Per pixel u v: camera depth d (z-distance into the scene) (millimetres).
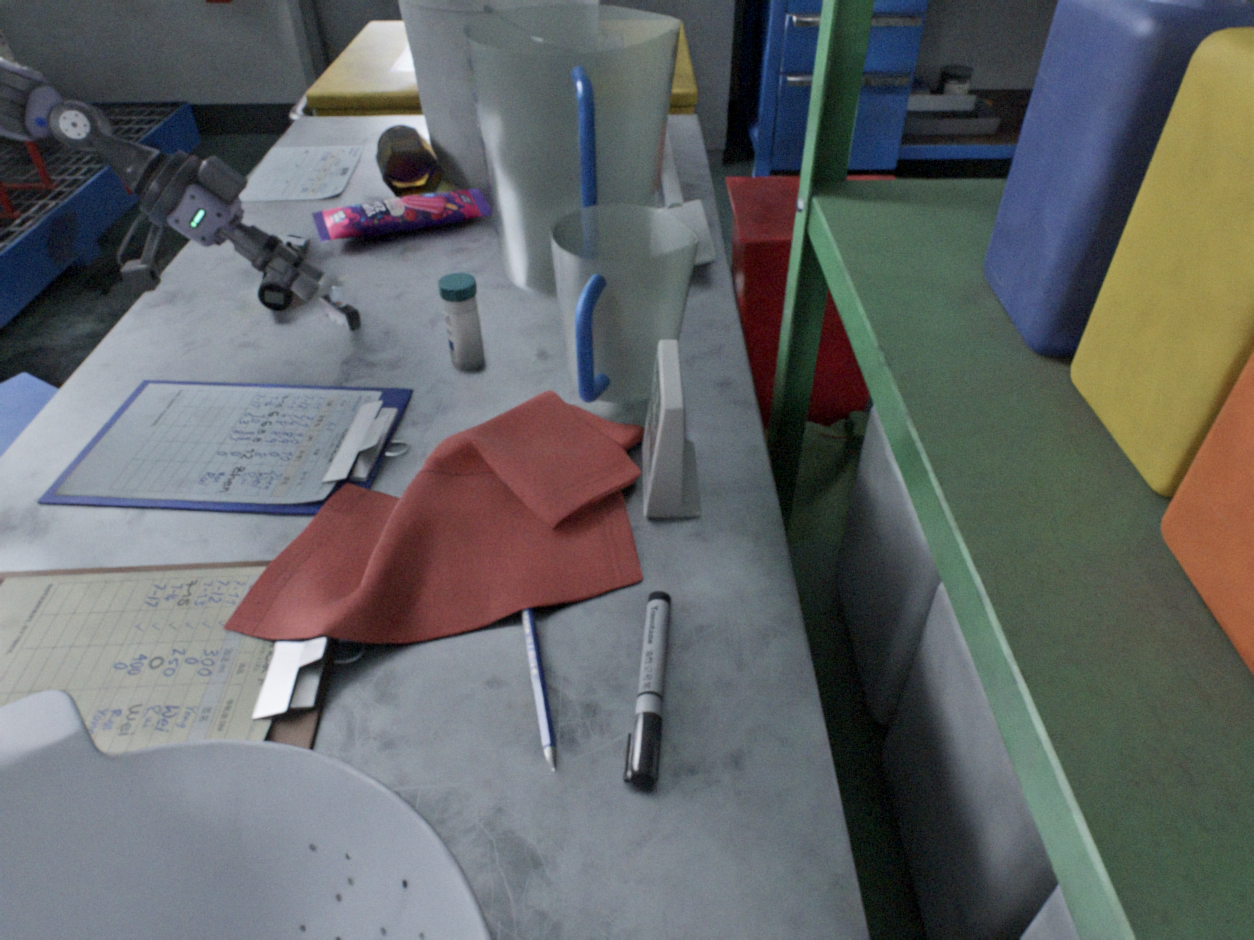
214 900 347
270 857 343
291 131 1274
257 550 607
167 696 509
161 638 542
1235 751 291
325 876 337
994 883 502
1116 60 387
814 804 458
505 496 633
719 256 953
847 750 741
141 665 526
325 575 573
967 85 3428
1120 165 403
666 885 426
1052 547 366
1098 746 293
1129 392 398
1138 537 370
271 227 1018
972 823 529
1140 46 374
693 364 786
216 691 511
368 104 1371
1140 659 321
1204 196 345
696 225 971
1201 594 336
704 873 431
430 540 605
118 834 336
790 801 460
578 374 658
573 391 754
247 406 734
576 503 620
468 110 1024
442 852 305
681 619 556
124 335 831
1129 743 294
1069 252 436
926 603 643
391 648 540
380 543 588
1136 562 359
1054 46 447
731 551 603
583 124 711
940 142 3124
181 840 342
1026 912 507
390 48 1558
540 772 474
